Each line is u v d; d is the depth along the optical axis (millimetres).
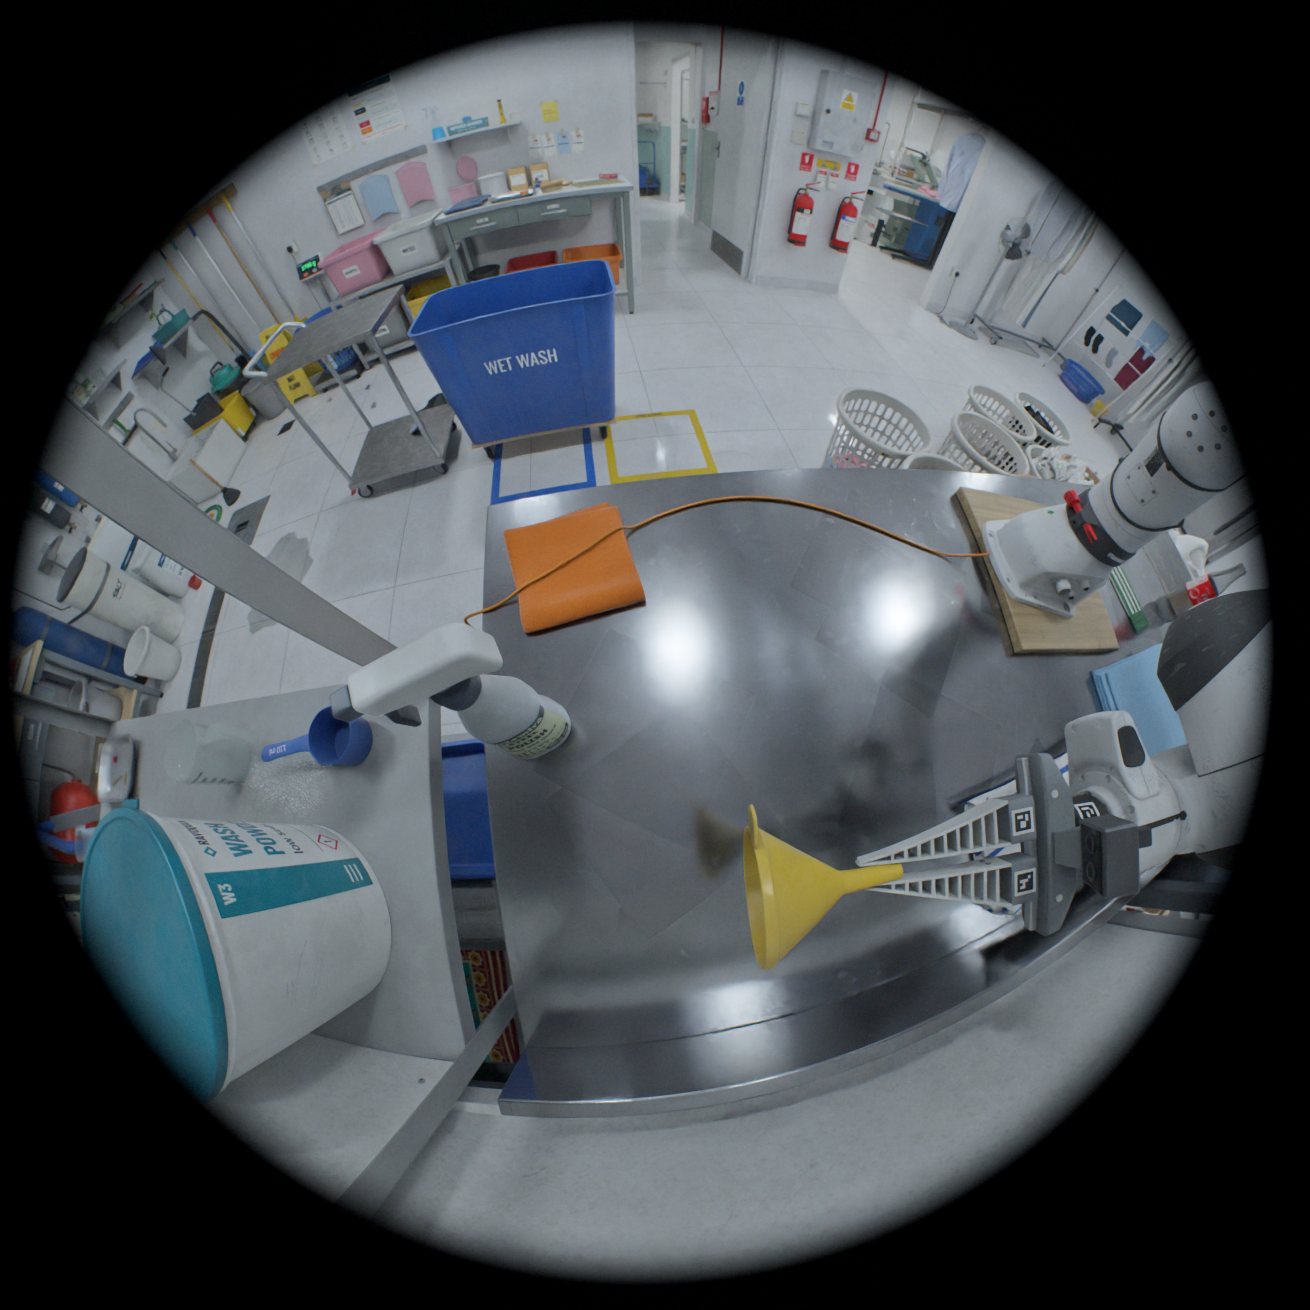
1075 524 343
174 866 133
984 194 1308
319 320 1035
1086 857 139
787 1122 199
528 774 394
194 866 150
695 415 1757
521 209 1409
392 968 293
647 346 2014
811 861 224
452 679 197
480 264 2000
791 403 1799
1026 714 392
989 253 1771
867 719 402
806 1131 183
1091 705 388
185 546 125
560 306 1020
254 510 1727
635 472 1624
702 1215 119
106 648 1092
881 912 329
